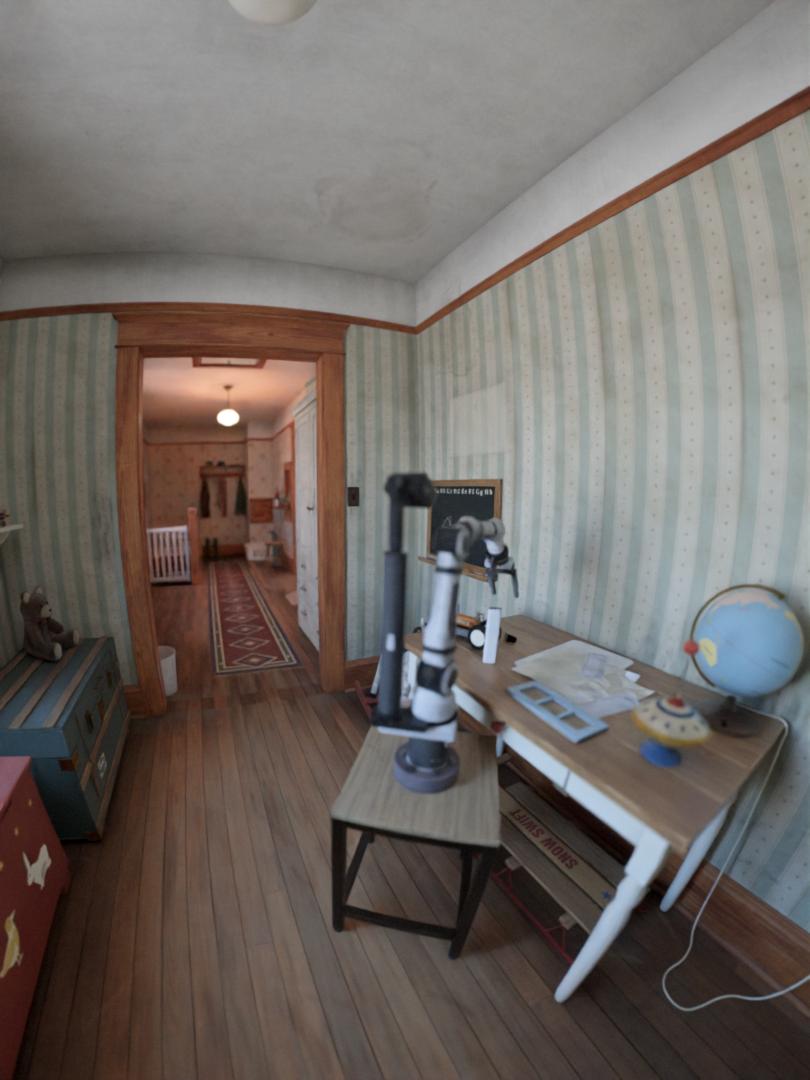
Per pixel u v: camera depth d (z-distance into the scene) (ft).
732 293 2.004
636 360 3.064
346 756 5.705
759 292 1.800
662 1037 1.380
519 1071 1.446
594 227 3.067
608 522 3.693
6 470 5.202
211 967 2.386
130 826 3.983
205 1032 1.816
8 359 4.874
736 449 2.283
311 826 4.261
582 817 3.793
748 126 1.357
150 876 3.301
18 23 1.321
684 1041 1.295
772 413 1.945
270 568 20.733
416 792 2.692
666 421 2.886
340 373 6.695
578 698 2.794
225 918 2.918
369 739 3.431
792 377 1.742
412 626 8.140
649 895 2.602
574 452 4.048
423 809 2.504
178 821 4.189
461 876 3.068
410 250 5.664
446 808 2.493
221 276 5.768
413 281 6.776
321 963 2.497
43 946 2.092
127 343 5.455
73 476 5.617
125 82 2.136
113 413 5.662
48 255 4.692
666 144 2.012
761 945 1.575
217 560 23.255
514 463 5.059
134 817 4.146
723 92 1.409
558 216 3.458
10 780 2.528
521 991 2.043
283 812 4.496
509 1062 1.521
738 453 2.271
